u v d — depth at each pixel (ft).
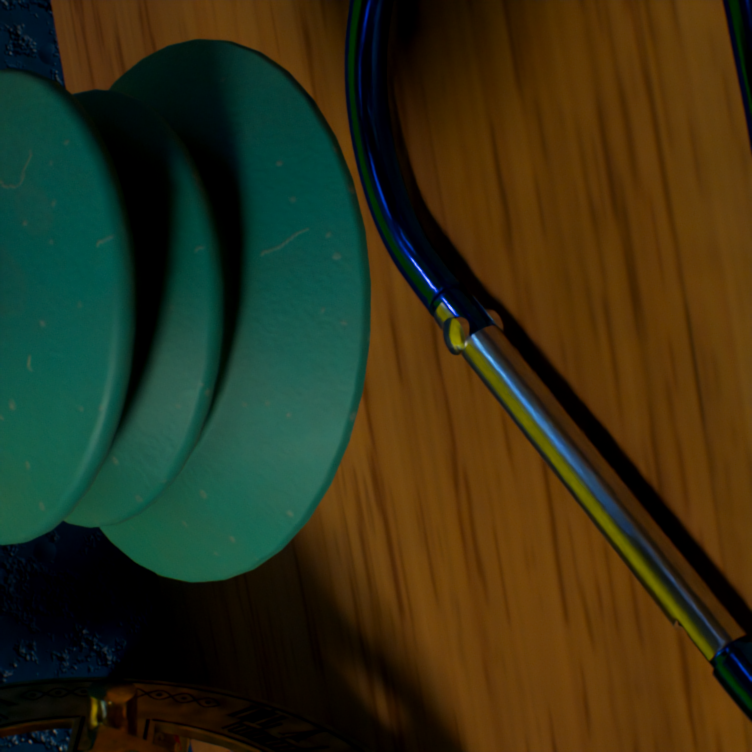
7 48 0.698
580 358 0.418
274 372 0.265
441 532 0.497
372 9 0.445
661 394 0.393
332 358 0.263
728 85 0.351
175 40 0.590
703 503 0.388
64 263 0.244
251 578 0.629
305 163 0.267
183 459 0.263
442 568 0.501
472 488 0.477
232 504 0.277
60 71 0.712
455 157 0.449
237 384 0.267
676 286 0.380
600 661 0.438
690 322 0.379
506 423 0.454
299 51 0.512
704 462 0.384
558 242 0.416
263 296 0.265
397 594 0.529
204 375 0.256
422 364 0.487
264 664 0.636
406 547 0.518
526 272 0.431
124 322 0.240
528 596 0.462
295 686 0.614
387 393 0.508
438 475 0.492
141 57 0.619
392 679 0.545
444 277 0.445
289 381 0.265
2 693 0.585
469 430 0.472
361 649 0.560
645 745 0.427
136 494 0.268
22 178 0.251
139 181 0.260
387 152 0.459
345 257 0.262
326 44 0.497
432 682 0.521
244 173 0.270
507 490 0.461
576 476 0.403
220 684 0.680
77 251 0.243
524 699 0.475
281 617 0.612
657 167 0.377
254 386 0.267
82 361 0.243
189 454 0.263
